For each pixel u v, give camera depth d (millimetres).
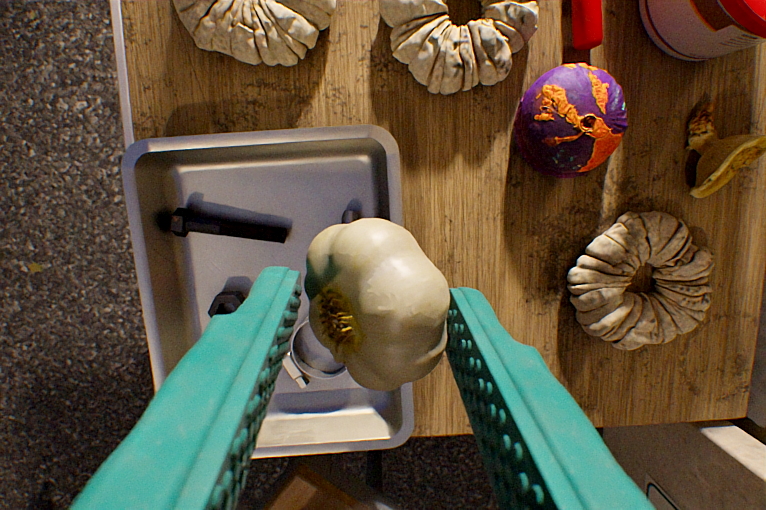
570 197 314
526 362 88
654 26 286
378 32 292
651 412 345
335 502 339
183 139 264
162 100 293
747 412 349
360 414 326
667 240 300
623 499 56
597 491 56
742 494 309
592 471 60
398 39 277
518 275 322
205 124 297
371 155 297
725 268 328
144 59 289
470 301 116
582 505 54
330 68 294
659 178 315
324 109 298
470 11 292
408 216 312
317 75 295
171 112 295
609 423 345
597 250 303
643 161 312
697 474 356
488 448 78
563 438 66
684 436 372
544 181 312
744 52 303
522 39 279
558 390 79
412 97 299
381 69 296
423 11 267
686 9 254
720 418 348
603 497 55
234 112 296
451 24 276
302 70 294
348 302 108
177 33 287
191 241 306
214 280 311
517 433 69
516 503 64
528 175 311
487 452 79
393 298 99
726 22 239
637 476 443
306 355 323
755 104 309
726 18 237
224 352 75
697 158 313
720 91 306
